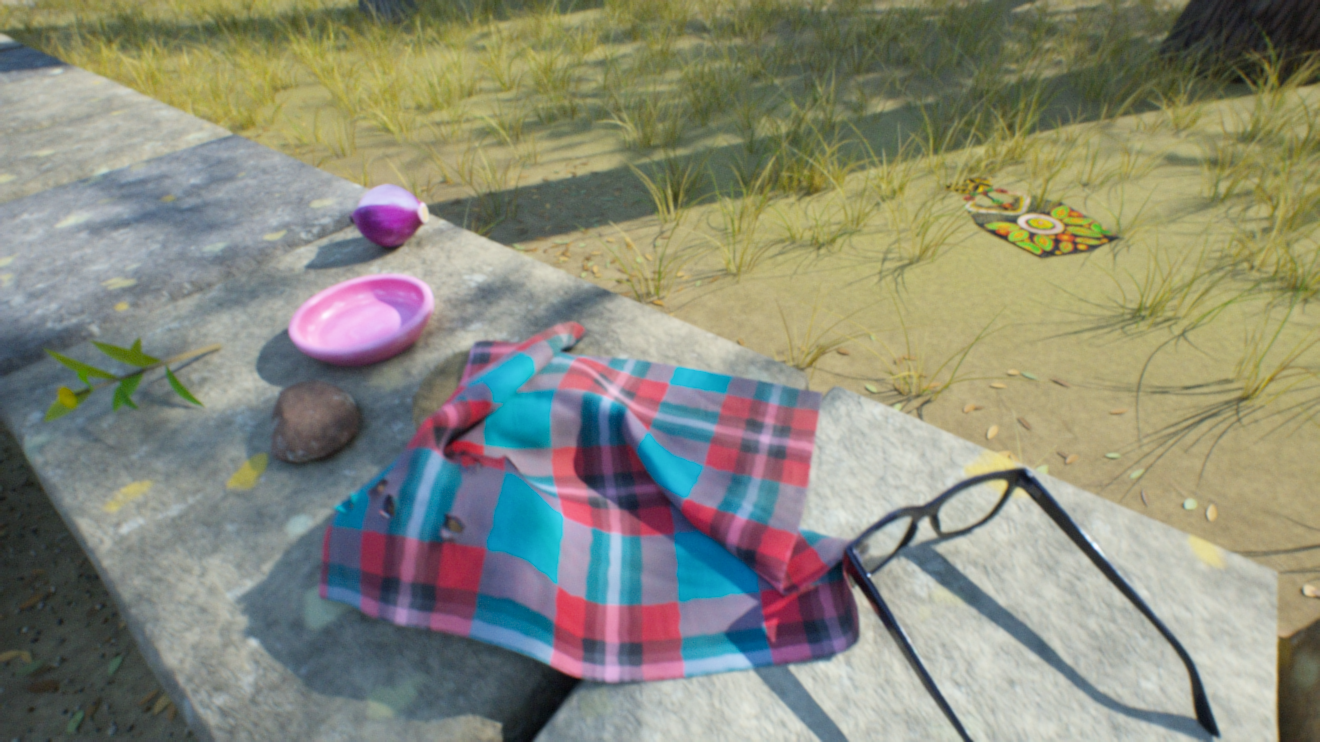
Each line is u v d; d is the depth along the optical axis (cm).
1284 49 291.3
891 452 44.1
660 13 493.6
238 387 52.9
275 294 64.1
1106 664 32.4
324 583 37.0
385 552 32.5
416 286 58.8
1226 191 214.4
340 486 44.0
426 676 33.5
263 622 36.3
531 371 45.1
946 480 42.0
